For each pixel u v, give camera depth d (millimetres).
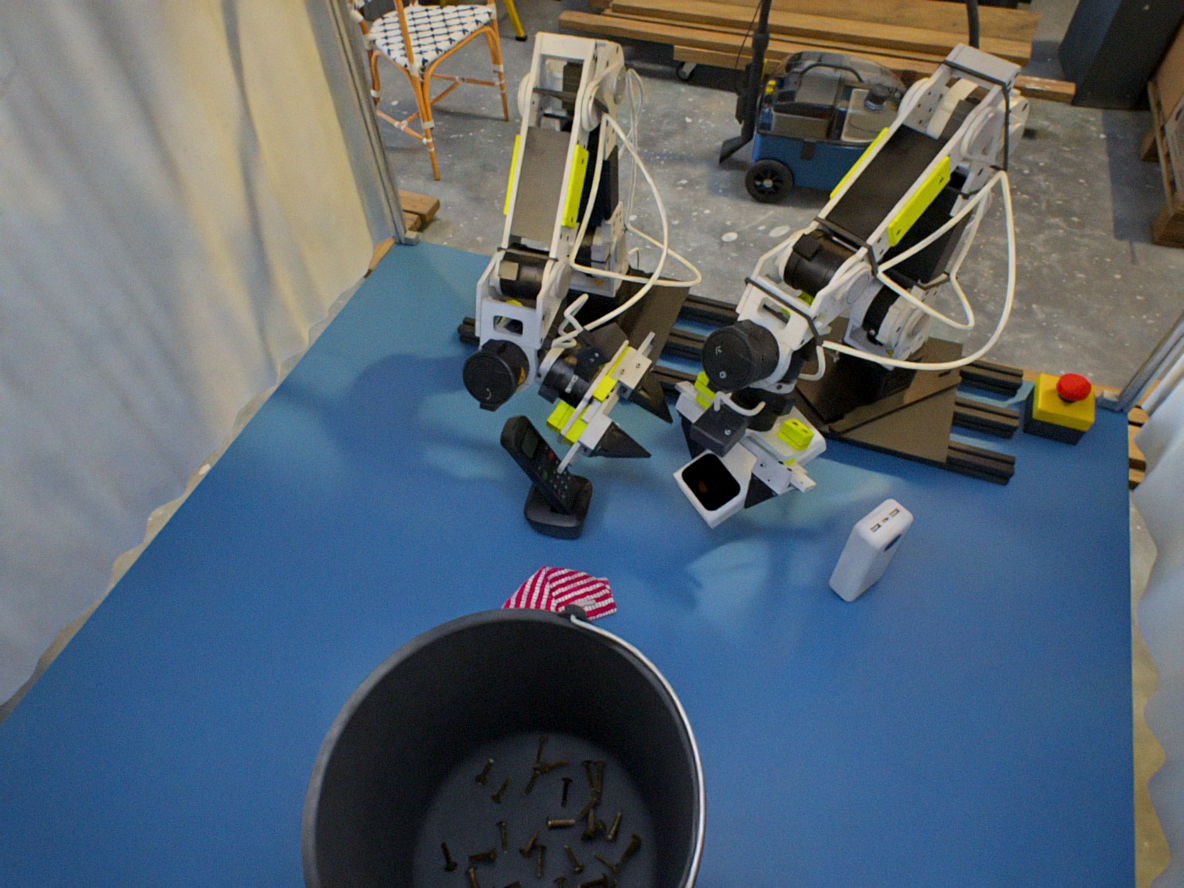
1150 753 1656
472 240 2777
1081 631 910
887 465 1061
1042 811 798
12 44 731
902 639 913
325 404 1169
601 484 1062
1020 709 860
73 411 904
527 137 843
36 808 840
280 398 1180
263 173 1064
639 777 792
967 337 2397
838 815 803
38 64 762
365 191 1310
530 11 3815
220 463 1110
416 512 1047
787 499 1035
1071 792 807
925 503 1023
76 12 774
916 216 761
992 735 845
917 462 1060
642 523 1022
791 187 2886
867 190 759
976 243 2656
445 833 801
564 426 889
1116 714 852
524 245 883
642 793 804
